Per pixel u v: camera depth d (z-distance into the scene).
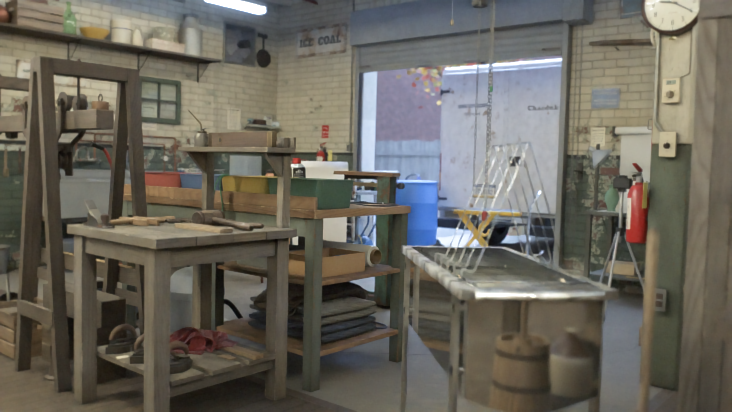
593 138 6.093
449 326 2.075
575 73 6.189
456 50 6.931
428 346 2.379
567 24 6.135
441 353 2.175
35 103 3.103
